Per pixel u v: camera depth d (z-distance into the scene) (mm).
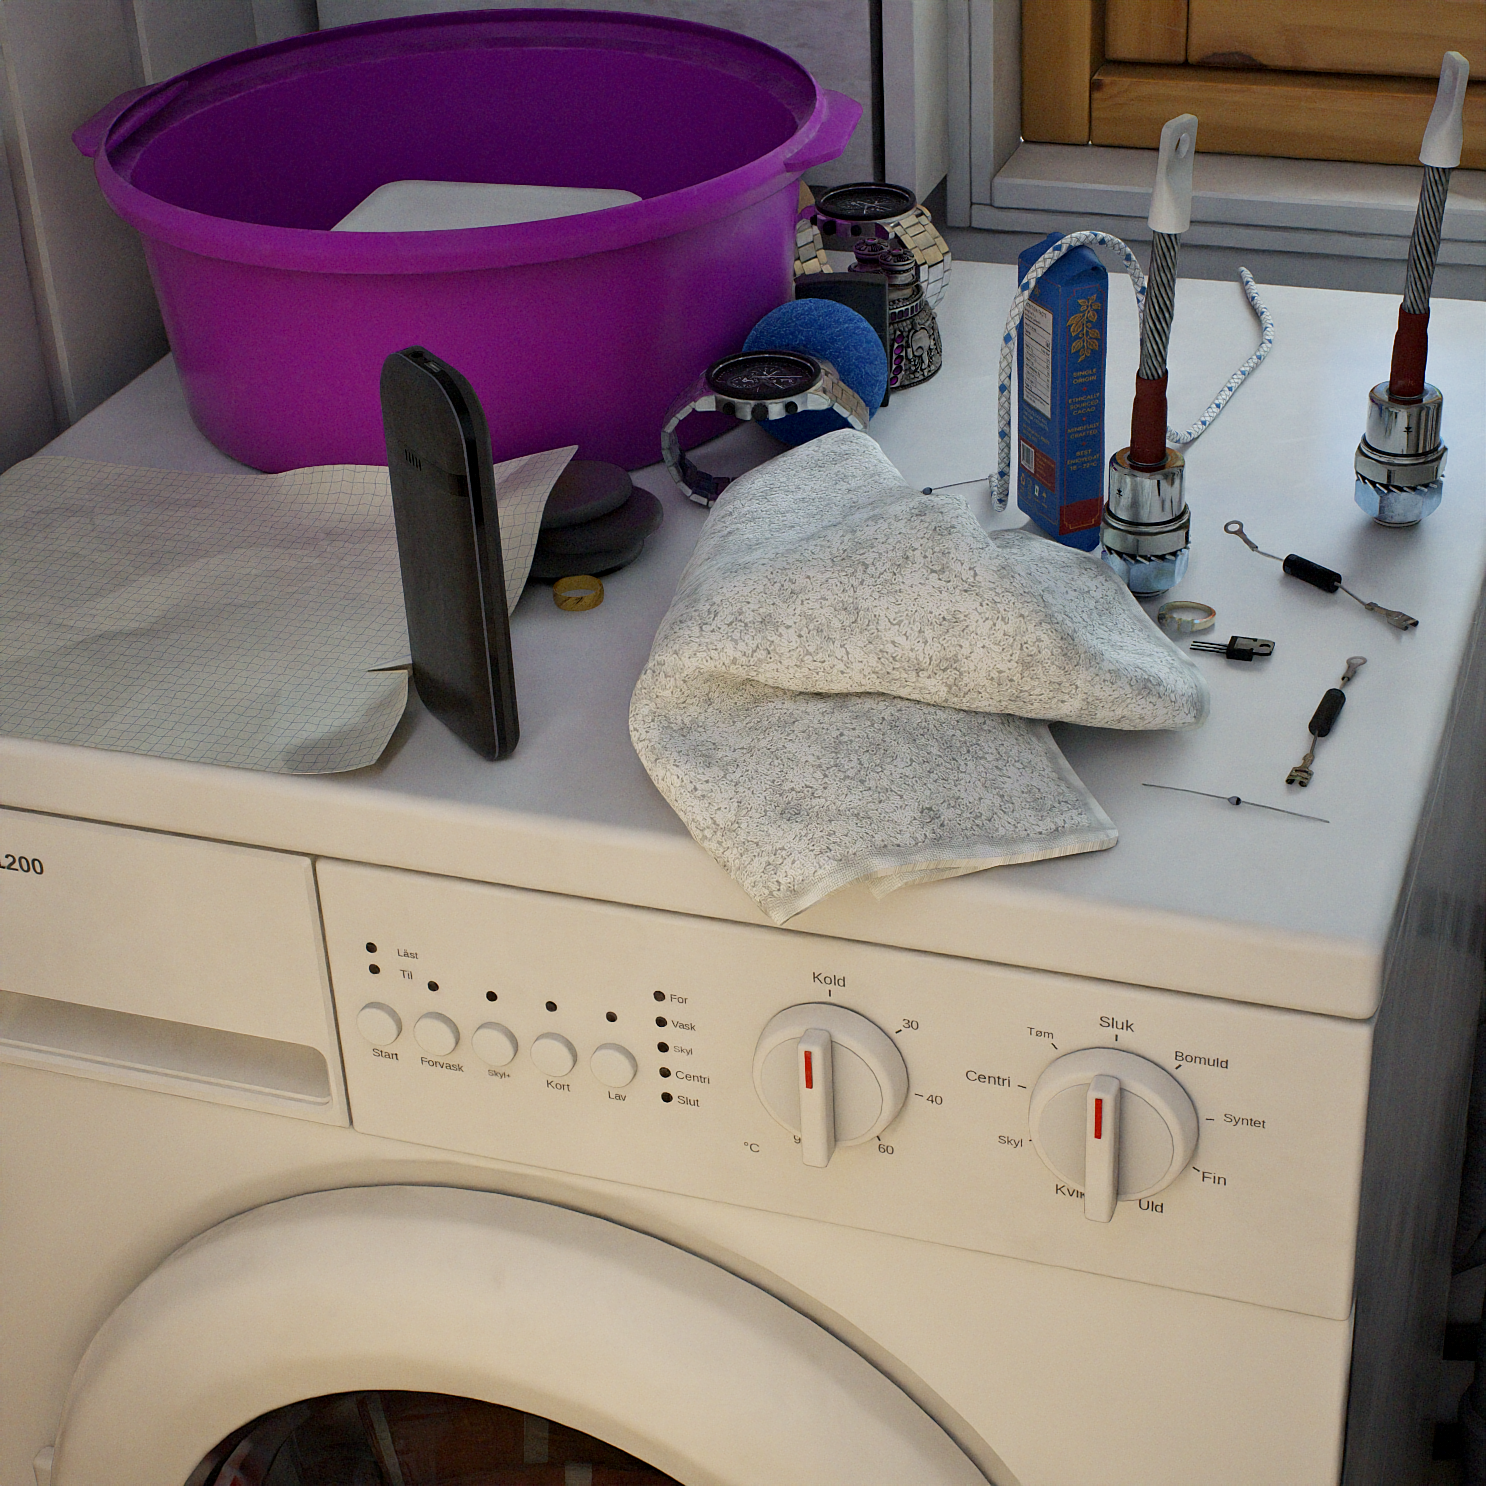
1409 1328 1221
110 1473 1092
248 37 1386
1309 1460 942
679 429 1141
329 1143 1026
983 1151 917
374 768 944
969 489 1111
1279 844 876
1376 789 902
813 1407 971
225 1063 1032
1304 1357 920
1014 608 882
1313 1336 915
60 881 999
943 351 1235
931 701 898
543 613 1036
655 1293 979
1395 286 1365
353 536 1099
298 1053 1031
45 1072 1060
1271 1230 893
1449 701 957
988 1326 961
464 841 924
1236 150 1405
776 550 919
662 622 931
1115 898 855
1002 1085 900
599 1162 977
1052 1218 921
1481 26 1351
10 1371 1156
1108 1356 949
